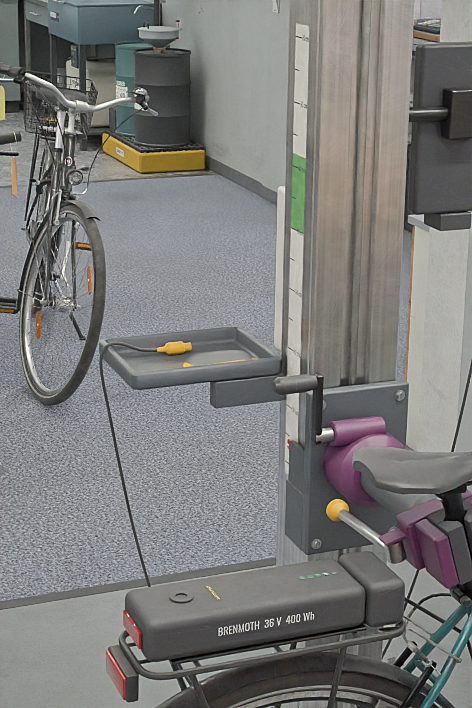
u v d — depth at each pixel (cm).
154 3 952.8
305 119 228.0
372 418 234.7
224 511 437.3
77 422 506.0
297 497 243.2
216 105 917.5
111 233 770.4
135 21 982.3
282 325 245.0
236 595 197.4
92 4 969.5
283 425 249.0
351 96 225.7
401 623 205.0
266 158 851.1
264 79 842.2
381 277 234.8
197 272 697.8
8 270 696.4
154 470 466.4
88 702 335.8
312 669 204.8
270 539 419.3
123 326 613.4
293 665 204.3
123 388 539.9
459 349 409.5
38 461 472.2
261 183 861.6
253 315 631.3
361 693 210.6
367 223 233.0
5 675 346.6
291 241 237.9
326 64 220.8
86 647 359.6
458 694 341.4
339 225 229.4
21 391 535.2
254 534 422.4
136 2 989.1
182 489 452.4
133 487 453.3
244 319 625.5
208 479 460.1
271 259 723.3
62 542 415.5
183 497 446.6
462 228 250.2
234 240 759.6
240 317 628.2
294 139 232.7
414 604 215.3
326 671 207.3
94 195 859.9
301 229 233.7
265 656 195.8
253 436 495.8
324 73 221.1
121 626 369.8
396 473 197.9
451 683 346.0
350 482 232.6
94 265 492.2
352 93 225.6
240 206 837.1
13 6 1118.9
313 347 234.2
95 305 488.9
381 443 232.9
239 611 194.2
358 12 222.1
